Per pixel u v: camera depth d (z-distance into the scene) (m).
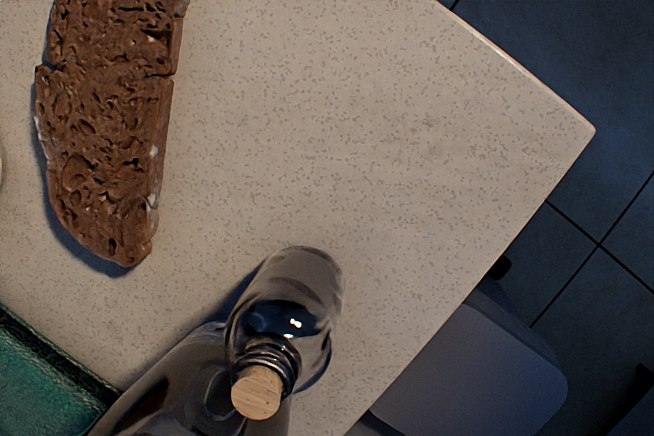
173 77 0.251
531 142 0.243
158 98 0.240
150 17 0.232
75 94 0.242
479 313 0.785
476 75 0.239
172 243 0.269
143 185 0.247
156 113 0.241
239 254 0.267
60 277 0.281
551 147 0.242
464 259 0.258
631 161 1.105
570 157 0.243
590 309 1.188
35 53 0.254
